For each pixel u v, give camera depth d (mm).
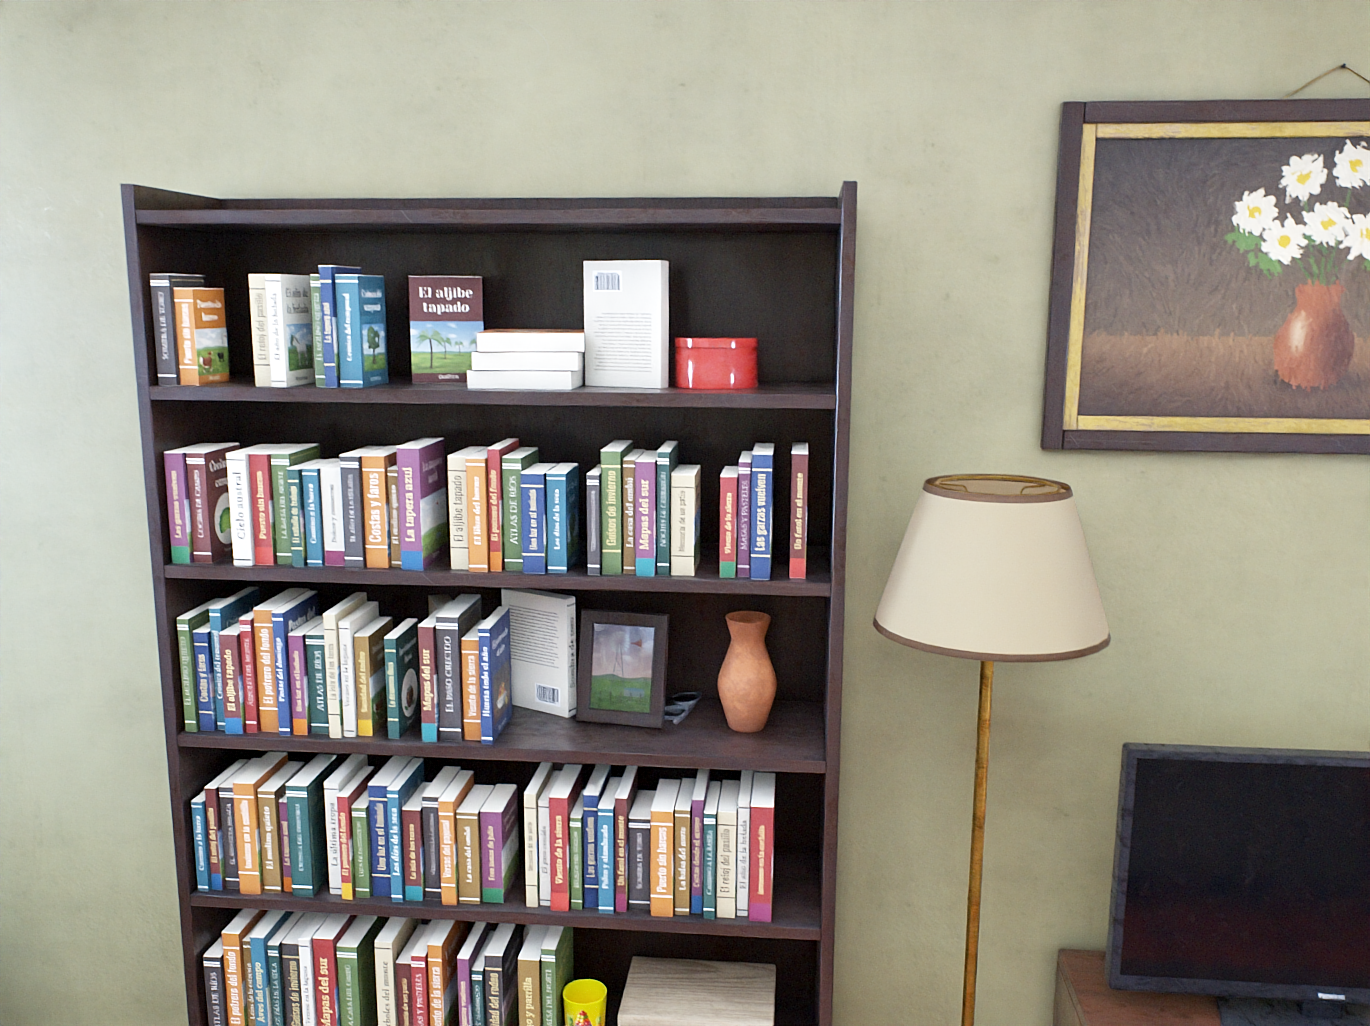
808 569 1990
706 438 2161
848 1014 2372
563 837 2034
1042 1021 2335
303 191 2170
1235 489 2109
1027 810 2257
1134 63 1996
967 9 2005
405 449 1932
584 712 2118
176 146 2177
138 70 2158
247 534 1986
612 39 2069
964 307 2096
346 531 1968
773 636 2219
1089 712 2210
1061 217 2031
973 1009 2076
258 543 1996
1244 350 2056
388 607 2282
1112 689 2198
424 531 1969
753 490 1890
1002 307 2090
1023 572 1785
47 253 2239
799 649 2219
